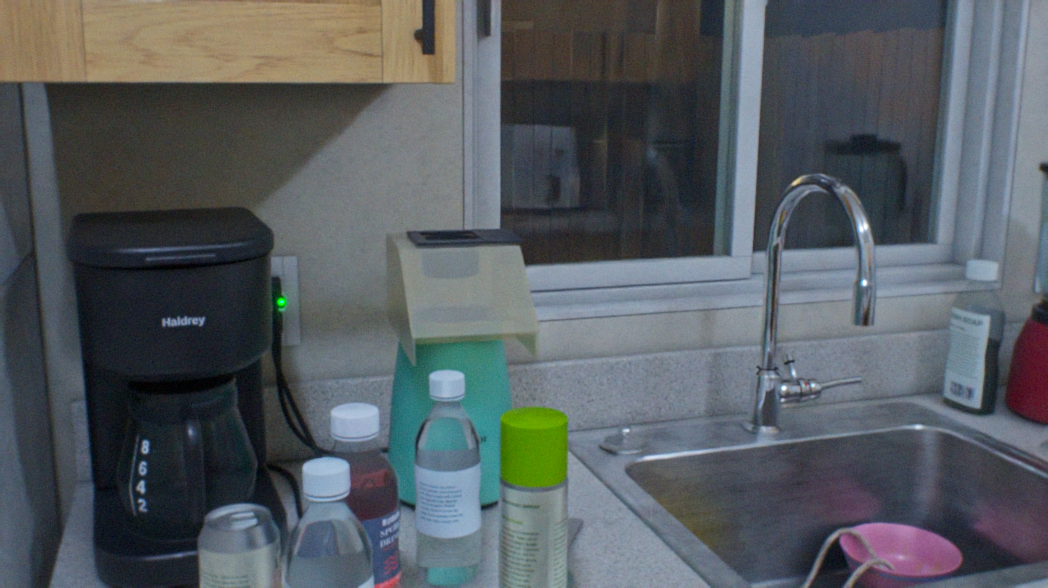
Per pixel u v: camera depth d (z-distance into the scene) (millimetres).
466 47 1291
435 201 1317
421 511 974
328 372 1317
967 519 1397
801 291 1551
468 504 972
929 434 1446
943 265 1680
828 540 1390
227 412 1006
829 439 1407
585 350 1426
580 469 1285
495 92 1365
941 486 1442
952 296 1610
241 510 868
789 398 1416
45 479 1138
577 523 1117
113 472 1105
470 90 1304
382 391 1324
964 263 1675
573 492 1213
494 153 1381
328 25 923
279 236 1264
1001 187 1611
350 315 1312
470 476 964
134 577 955
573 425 1421
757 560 1397
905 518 1466
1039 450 1360
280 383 1227
